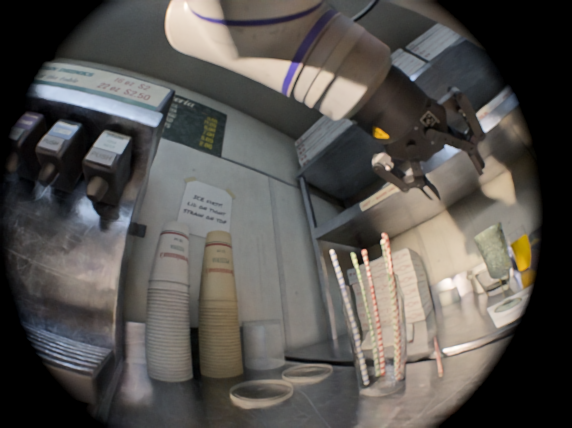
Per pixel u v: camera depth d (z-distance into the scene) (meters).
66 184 0.203
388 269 0.224
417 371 0.144
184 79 0.791
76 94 0.173
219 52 0.117
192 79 0.802
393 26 0.518
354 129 0.708
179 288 0.316
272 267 0.640
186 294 0.328
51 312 0.130
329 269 0.814
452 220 0.631
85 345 0.138
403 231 0.820
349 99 0.119
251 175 0.803
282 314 0.569
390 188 0.531
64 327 0.135
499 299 0.195
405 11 0.412
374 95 0.114
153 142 0.291
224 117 0.893
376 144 0.780
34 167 0.159
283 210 0.817
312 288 0.700
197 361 0.344
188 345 0.283
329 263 0.834
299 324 0.584
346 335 0.603
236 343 0.322
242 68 0.133
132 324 0.304
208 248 0.418
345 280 0.848
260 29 0.081
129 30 0.452
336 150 0.814
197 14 0.069
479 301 0.285
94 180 0.203
